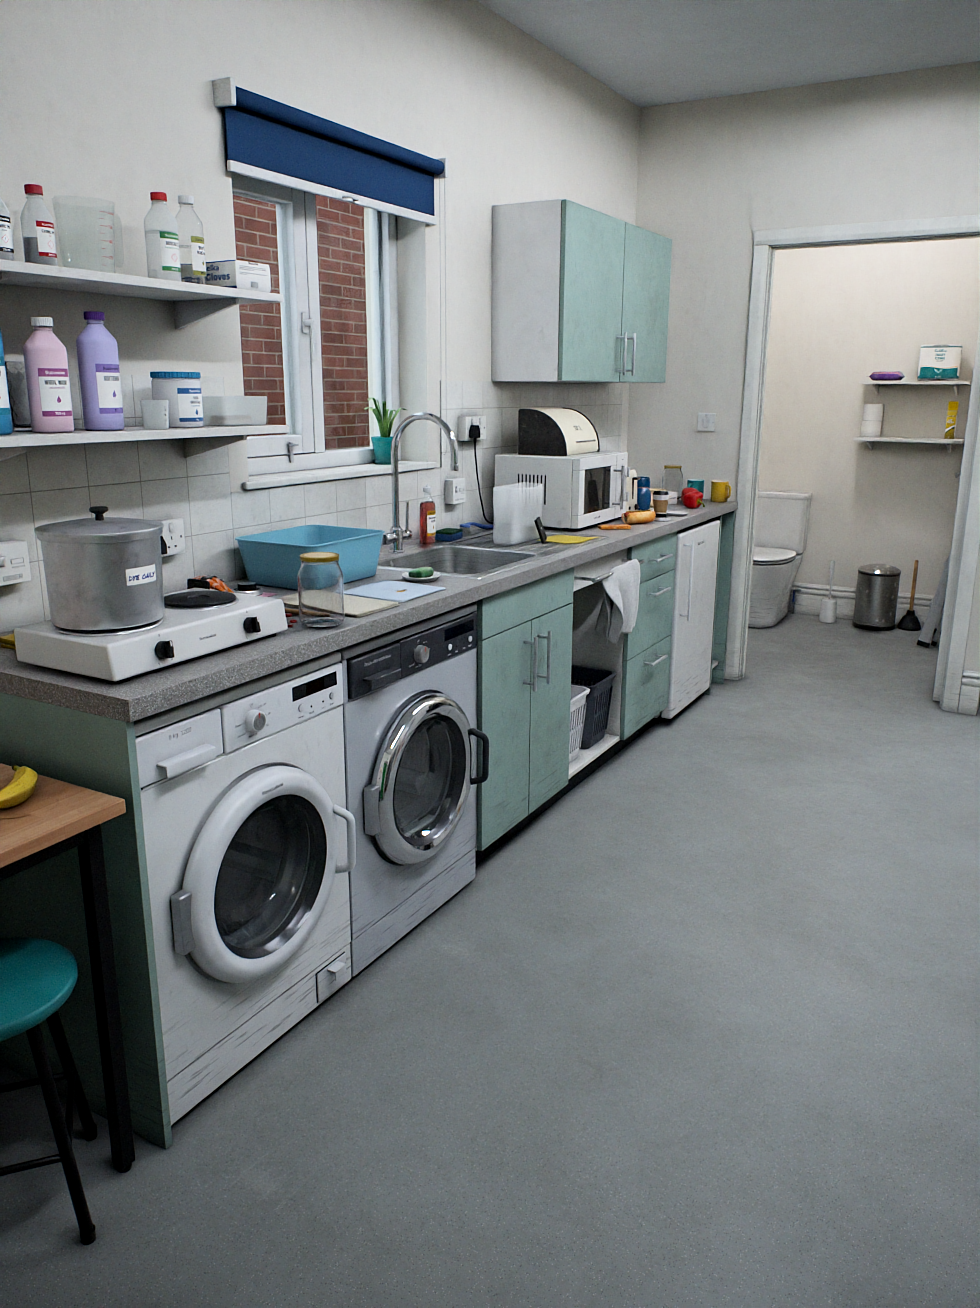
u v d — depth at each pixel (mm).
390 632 2404
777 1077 2119
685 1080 2109
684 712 4515
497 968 2513
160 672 1834
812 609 6481
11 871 1556
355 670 2269
